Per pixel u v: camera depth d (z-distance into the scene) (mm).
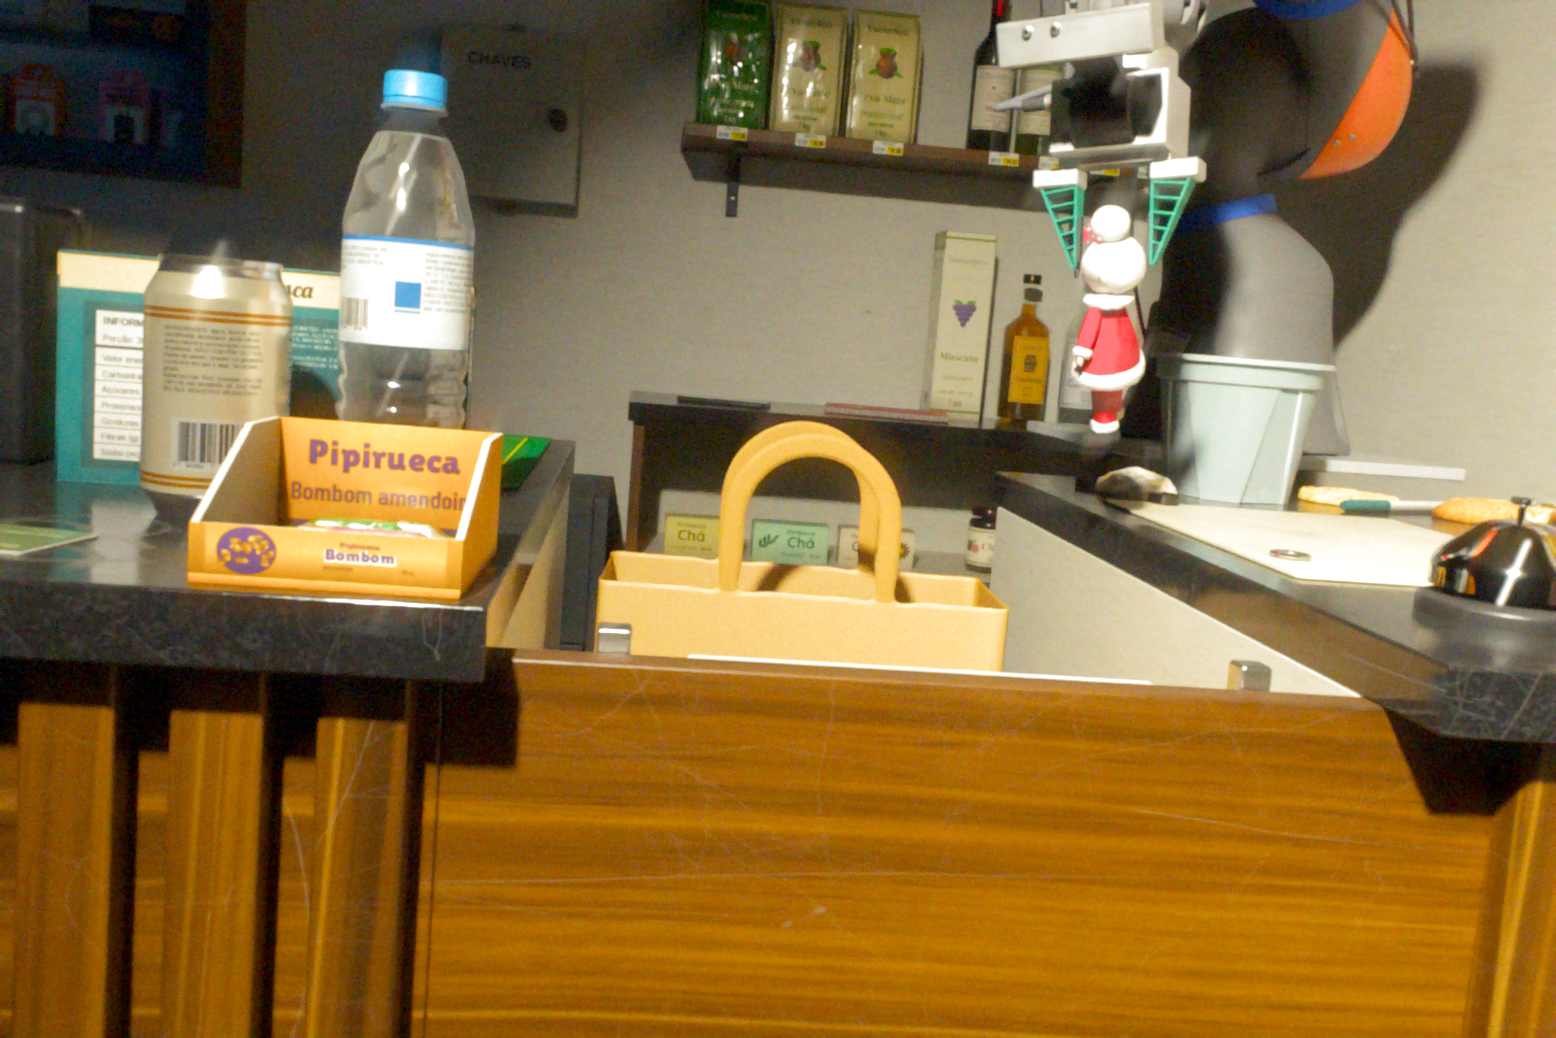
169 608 523
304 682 576
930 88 2612
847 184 2620
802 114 2491
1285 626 716
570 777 592
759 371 2651
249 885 562
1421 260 1731
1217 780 619
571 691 587
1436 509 1201
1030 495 1184
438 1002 599
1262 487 1189
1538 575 664
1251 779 621
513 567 645
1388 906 635
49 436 846
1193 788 619
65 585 519
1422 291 1724
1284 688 713
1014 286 2675
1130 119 846
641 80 2562
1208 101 1418
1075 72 874
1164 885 623
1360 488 1836
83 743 549
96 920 558
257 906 567
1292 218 2082
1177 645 852
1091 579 1016
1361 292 1868
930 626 999
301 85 2509
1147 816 618
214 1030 568
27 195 2491
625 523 2665
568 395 2623
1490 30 1624
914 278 2655
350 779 560
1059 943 622
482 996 601
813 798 603
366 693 556
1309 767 623
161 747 575
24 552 562
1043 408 2711
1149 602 901
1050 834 615
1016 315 2682
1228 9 2371
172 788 554
